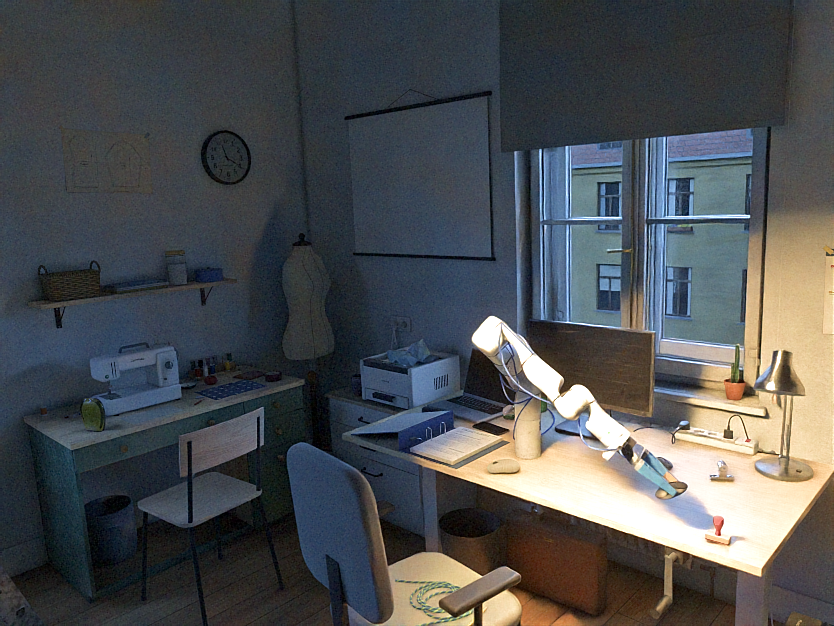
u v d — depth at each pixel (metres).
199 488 2.938
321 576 1.841
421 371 3.204
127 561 3.229
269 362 4.104
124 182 3.368
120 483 3.488
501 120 3.066
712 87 2.421
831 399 2.347
